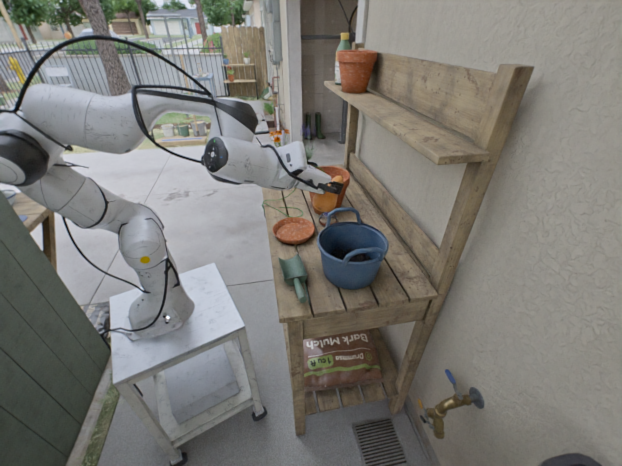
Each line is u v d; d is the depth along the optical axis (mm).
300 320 869
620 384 514
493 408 832
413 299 881
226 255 2395
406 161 1157
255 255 2394
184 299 997
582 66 516
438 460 1172
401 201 1235
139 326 942
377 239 949
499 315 771
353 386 1324
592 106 508
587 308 553
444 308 1014
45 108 521
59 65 6426
